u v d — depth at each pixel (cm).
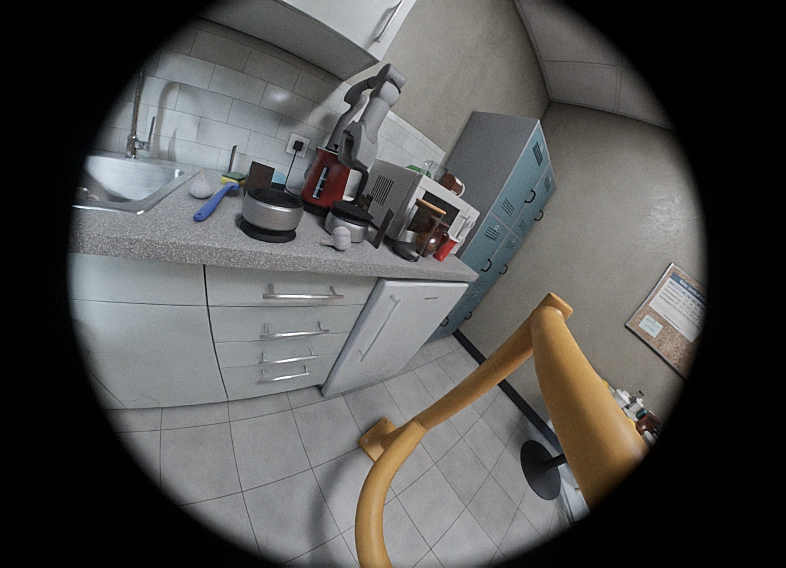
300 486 50.6
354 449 73.7
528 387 134.7
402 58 64.9
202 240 25.7
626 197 88.7
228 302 36.9
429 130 96.3
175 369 36.5
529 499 64.1
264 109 55.1
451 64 74.9
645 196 77.7
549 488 69.9
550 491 68.0
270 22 29.1
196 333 35.7
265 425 65.8
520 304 152.4
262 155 65.2
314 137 71.8
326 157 54.7
